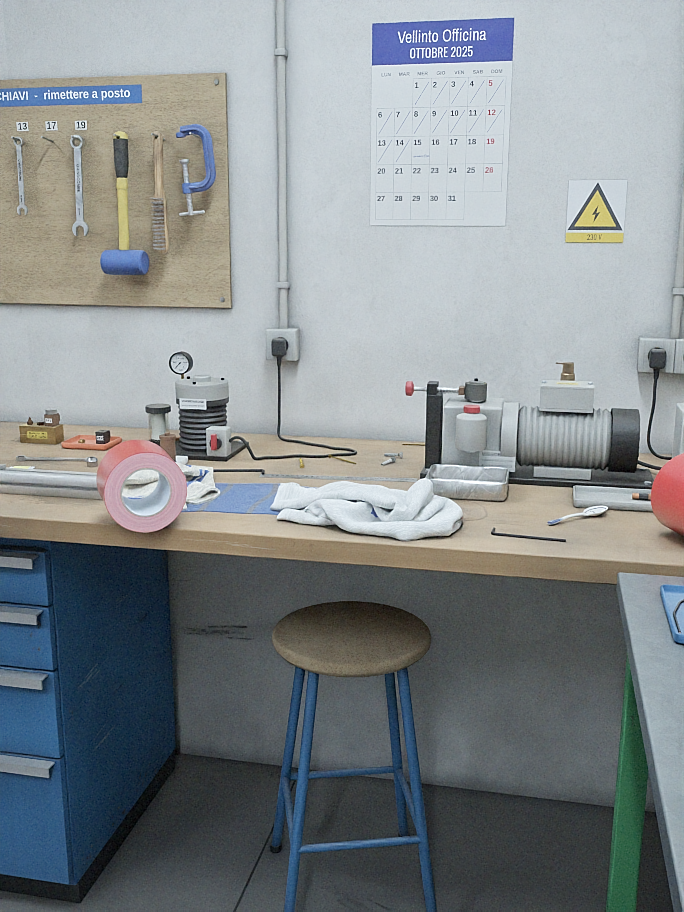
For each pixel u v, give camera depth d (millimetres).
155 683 2335
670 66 1939
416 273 2145
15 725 1884
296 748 2500
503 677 2329
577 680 2290
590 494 1775
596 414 1828
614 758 2316
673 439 1901
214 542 1568
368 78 2069
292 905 1874
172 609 2482
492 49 2001
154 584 2295
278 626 1928
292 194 2163
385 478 1892
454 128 2054
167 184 2206
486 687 2345
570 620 2258
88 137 2220
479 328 2144
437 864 2133
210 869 2114
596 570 1441
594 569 1442
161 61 2156
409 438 2238
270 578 2401
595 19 1948
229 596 2437
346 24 2053
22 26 2206
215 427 2032
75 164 2213
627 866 1425
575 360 2115
